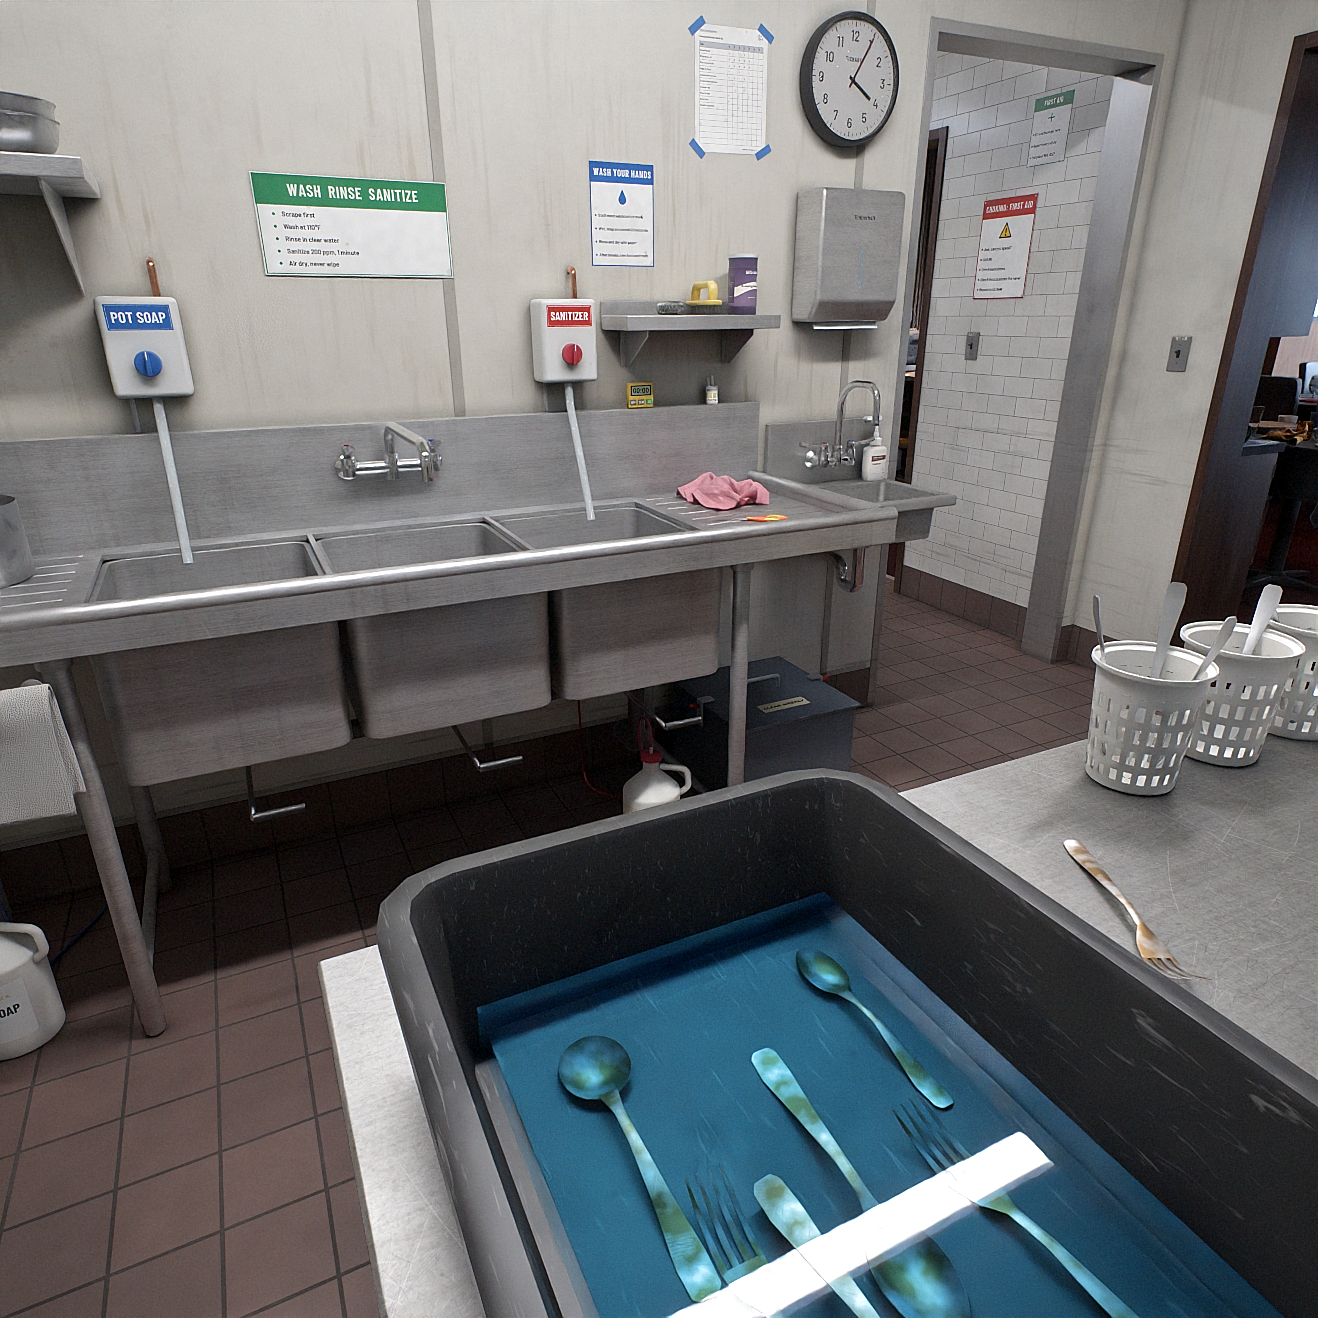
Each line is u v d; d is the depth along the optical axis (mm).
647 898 645
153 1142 1566
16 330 1823
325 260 2020
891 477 2958
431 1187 507
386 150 2005
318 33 1881
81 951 2034
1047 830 850
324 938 2069
